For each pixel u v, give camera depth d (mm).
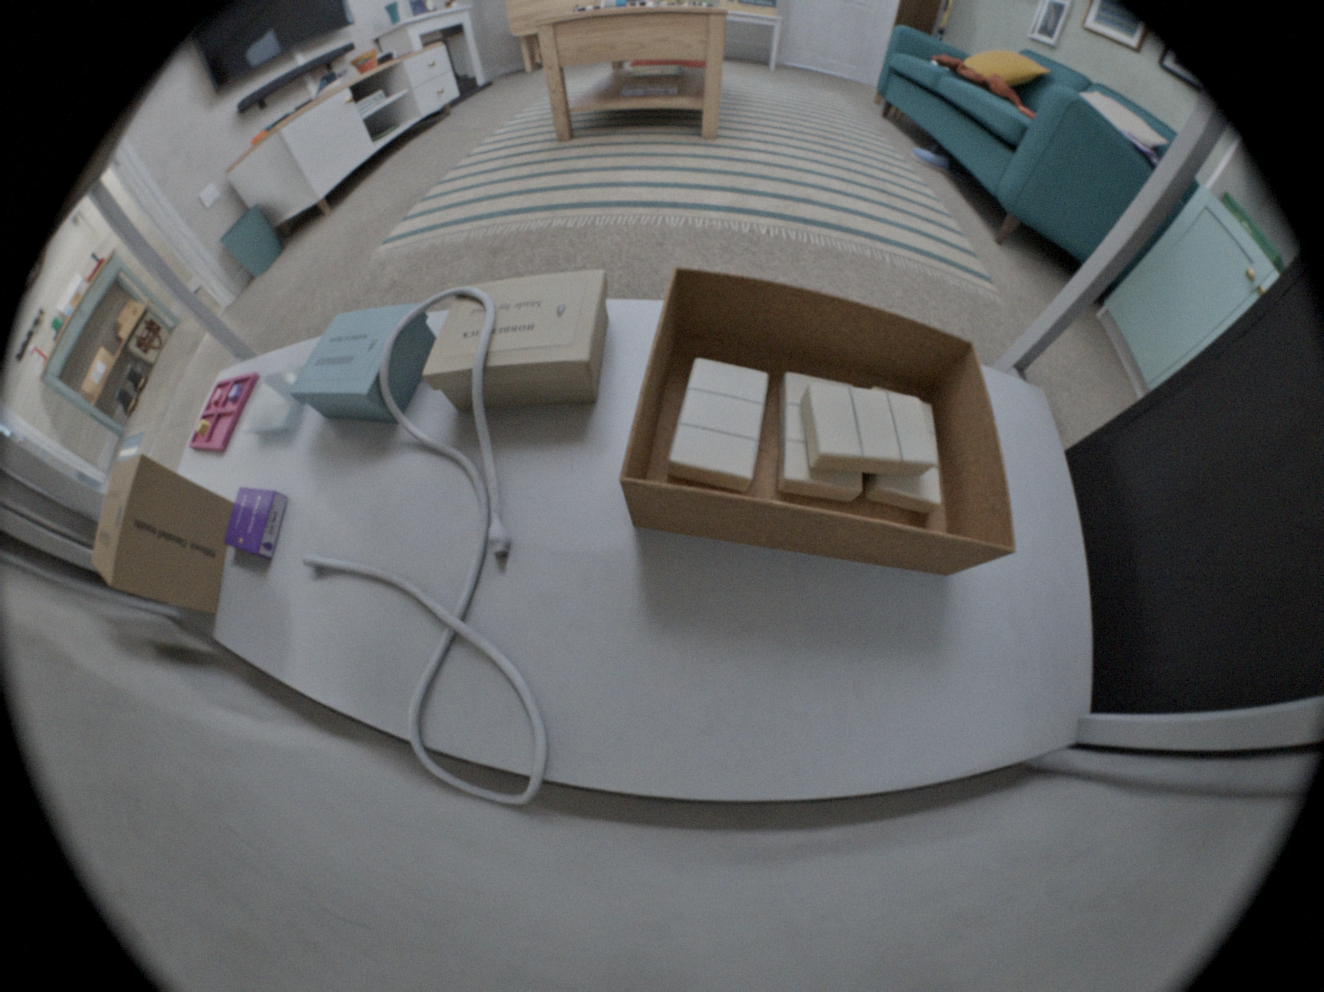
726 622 243
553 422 283
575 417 285
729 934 114
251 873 52
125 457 538
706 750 220
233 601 235
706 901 143
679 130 821
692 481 267
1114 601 250
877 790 208
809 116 953
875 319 239
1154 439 193
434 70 783
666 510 218
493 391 266
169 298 710
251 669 286
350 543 255
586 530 259
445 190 737
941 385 274
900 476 245
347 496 267
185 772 70
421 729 217
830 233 634
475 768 282
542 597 246
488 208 675
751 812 266
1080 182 350
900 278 603
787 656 236
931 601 245
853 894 137
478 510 263
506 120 959
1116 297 552
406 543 256
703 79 838
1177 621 154
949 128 661
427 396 294
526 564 252
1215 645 98
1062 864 91
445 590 246
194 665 194
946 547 194
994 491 203
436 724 219
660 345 228
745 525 220
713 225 630
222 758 108
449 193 726
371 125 865
